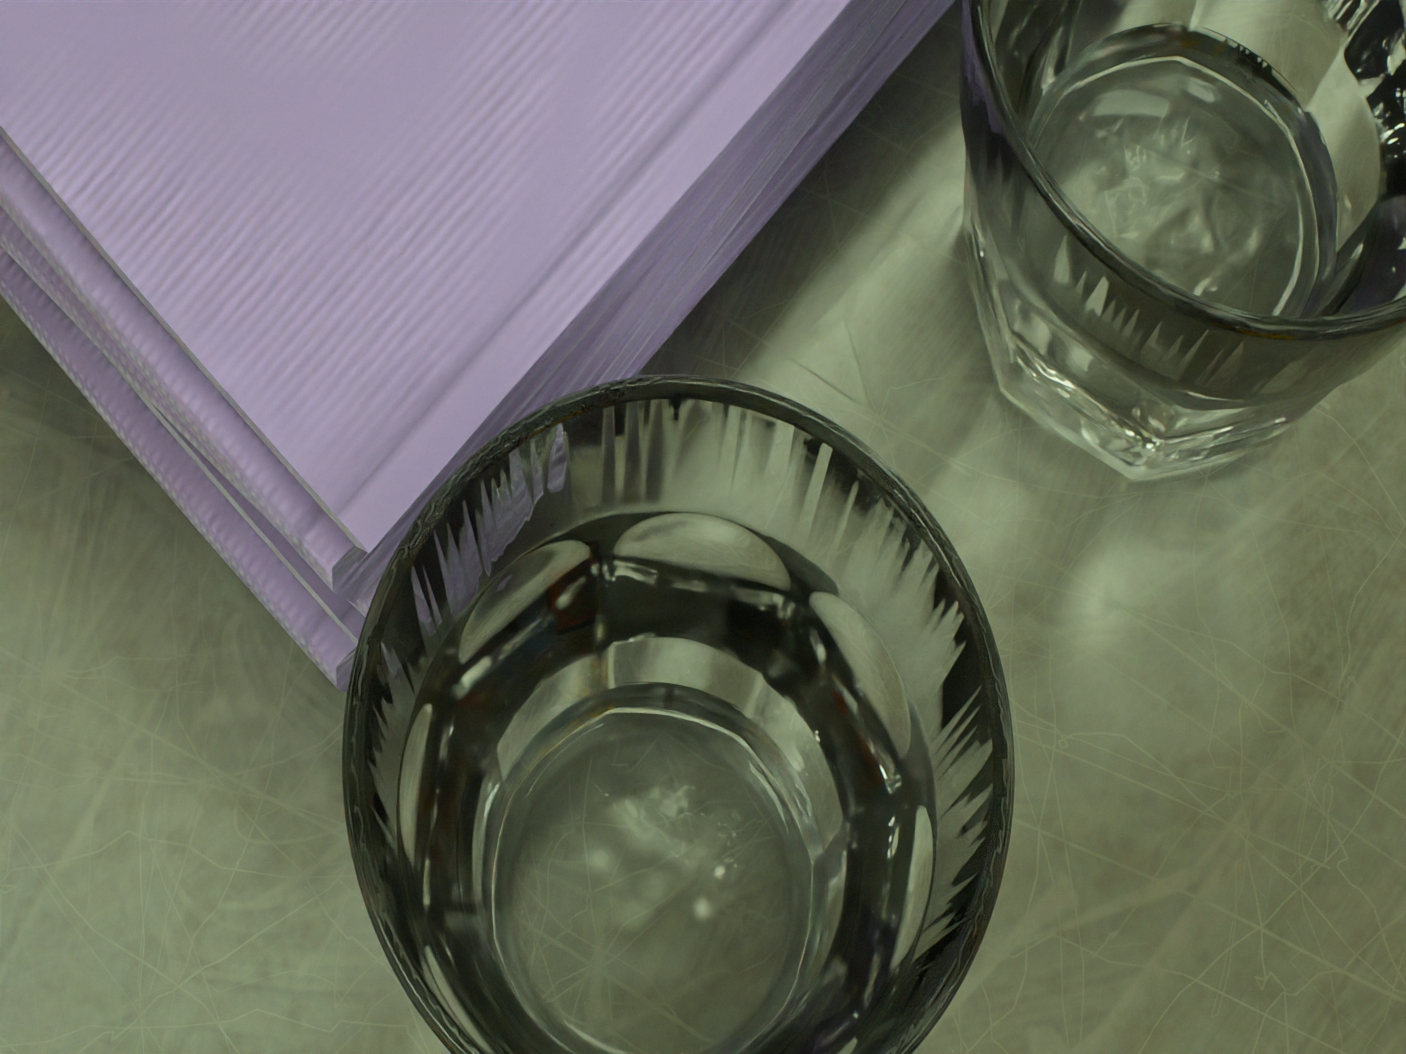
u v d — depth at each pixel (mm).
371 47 442
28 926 480
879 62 498
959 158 502
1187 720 482
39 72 443
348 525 429
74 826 483
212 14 443
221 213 438
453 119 440
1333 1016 472
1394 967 473
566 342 446
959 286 498
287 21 443
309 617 476
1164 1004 473
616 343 459
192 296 436
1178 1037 472
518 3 444
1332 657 483
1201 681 483
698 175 440
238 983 477
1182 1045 472
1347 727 481
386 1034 475
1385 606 485
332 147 439
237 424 438
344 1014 476
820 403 494
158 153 440
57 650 489
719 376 496
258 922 479
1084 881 477
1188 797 479
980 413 493
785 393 495
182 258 437
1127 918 476
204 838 482
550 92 441
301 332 434
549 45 443
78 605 491
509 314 435
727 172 453
